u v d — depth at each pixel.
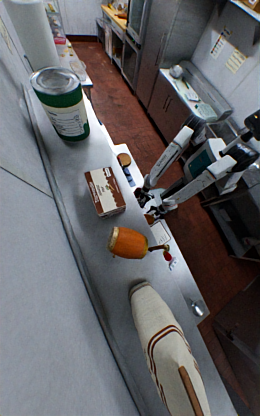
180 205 2.170
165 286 0.374
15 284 0.122
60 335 0.150
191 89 1.758
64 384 0.119
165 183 2.233
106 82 2.707
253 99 1.372
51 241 0.235
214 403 0.307
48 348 0.124
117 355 0.273
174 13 1.202
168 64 1.772
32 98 0.463
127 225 0.402
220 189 0.675
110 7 2.203
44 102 0.299
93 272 0.343
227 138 1.781
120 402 0.202
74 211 0.378
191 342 0.344
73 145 0.441
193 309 0.843
